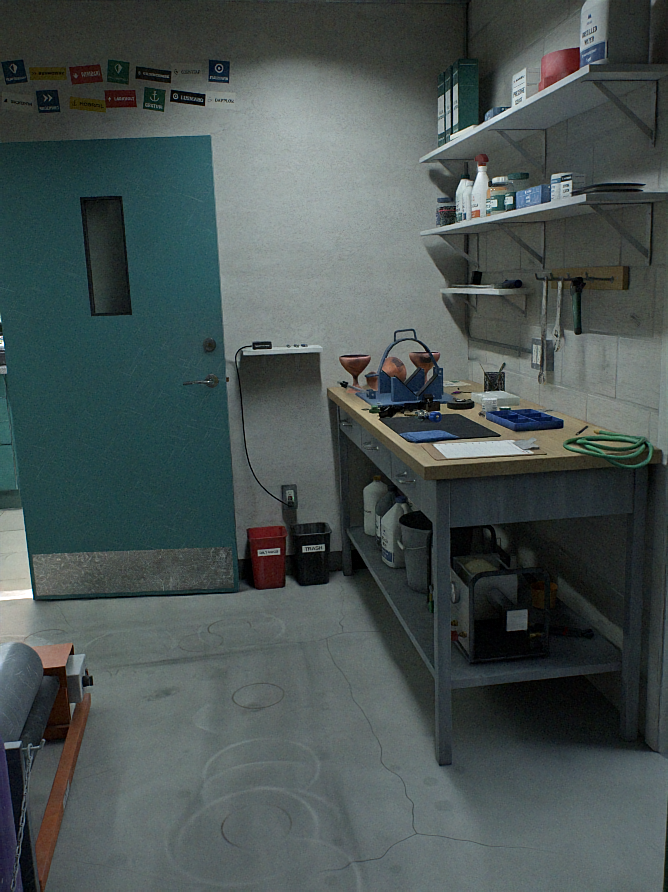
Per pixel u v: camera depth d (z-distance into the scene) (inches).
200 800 93.15
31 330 144.21
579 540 116.92
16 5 136.96
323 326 154.86
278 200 149.28
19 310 143.50
